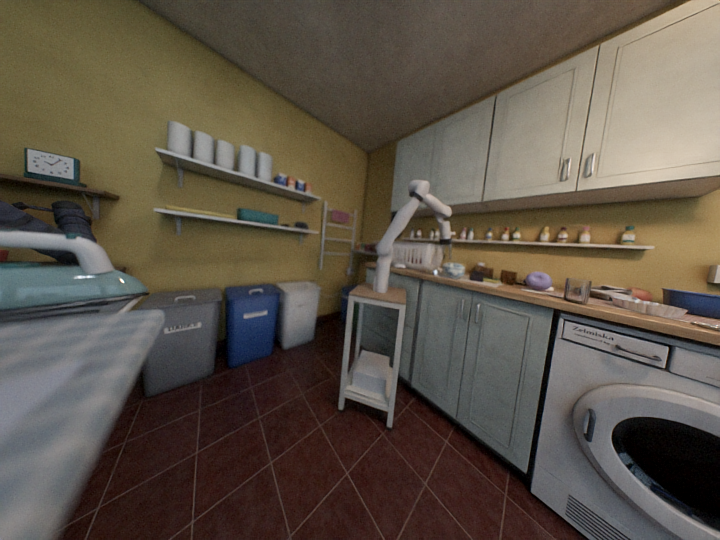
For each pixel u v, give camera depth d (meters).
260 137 1.527
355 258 2.486
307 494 0.680
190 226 1.282
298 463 0.772
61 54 0.888
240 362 1.308
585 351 0.646
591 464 0.627
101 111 0.983
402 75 1.314
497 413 0.829
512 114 1.036
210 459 0.756
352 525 0.615
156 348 0.993
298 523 0.608
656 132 0.696
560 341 0.692
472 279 1.030
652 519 0.525
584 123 0.832
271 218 1.453
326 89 1.498
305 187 1.652
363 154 2.379
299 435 0.883
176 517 0.596
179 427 0.866
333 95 1.552
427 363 1.098
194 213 1.132
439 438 0.933
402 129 1.903
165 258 1.213
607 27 0.946
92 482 0.657
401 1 0.924
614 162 0.766
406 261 1.376
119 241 1.073
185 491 0.657
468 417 0.917
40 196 0.890
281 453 0.802
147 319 0.299
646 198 0.847
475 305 0.912
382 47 1.144
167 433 0.836
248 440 0.840
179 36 1.150
